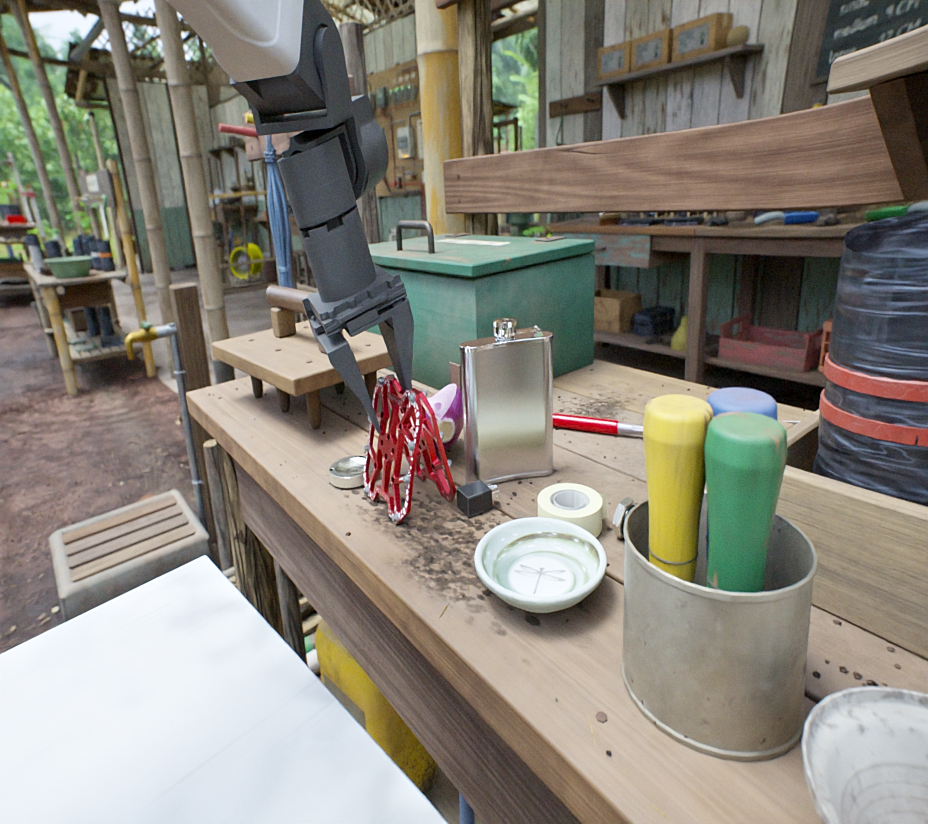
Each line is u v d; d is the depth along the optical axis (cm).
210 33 41.3
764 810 28.4
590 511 48.2
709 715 30.3
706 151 72.4
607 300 379.8
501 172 101.8
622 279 421.4
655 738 31.8
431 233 86.0
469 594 43.6
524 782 40.9
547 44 438.6
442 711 49.0
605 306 381.4
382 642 56.6
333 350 51.7
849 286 37.7
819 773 25.7
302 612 149.0
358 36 111.2
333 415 79.8
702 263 302.2
